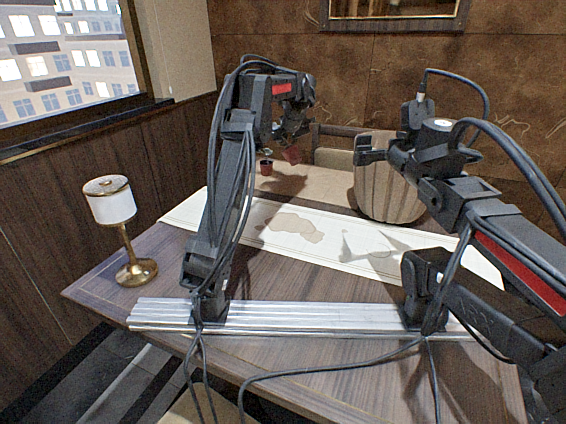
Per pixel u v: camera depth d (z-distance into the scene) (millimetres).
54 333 1187
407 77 1396
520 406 454
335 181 1111
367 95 1505
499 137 241
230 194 503
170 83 1495
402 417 446
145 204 1490
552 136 1277
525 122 1293
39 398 1178
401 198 787
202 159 1830
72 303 666
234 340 564
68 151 1098
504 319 347
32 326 1103
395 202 794
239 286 681
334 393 479
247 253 778
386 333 556
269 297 652
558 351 270
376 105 1511
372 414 451
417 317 530
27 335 1092
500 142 240
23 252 1027
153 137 1450
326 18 1394
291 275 707
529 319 341
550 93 1211
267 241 817
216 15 1617
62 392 1214
